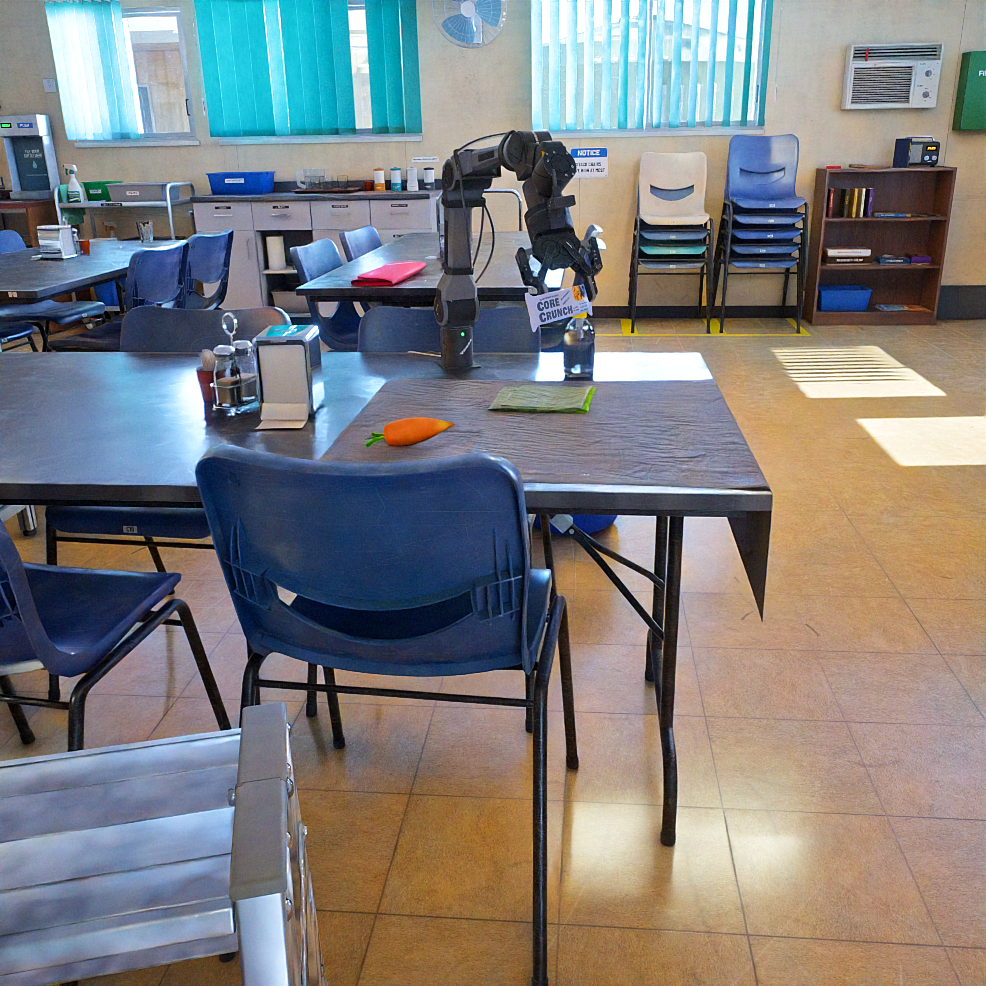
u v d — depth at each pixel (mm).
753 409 4343
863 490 3322
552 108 6134
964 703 2065
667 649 1675
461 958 1443
